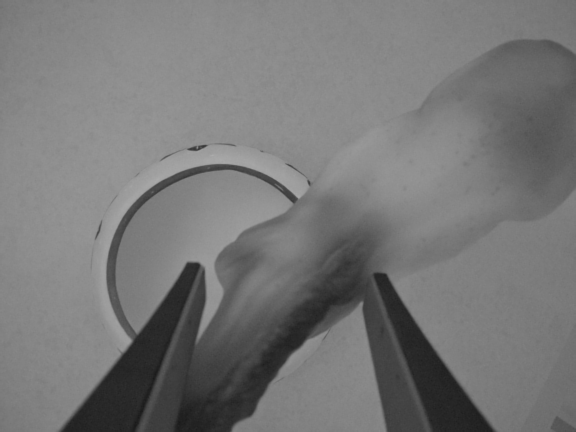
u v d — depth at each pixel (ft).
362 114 1.306
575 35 1.412
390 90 1.321
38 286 1.167
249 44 1.272
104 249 0.893
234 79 1.261
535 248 1.358
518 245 1.351
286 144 1.272
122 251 1.107
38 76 1.192
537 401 1.345
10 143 1.175
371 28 1.322
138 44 1.231
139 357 0.228
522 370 1.333
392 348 0.263
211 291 1.202
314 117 1.286
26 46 1.192
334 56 1.303
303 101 1.284
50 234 1.177
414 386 0.228
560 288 1.362
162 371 0.224
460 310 1.316
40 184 1.180
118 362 0.224
